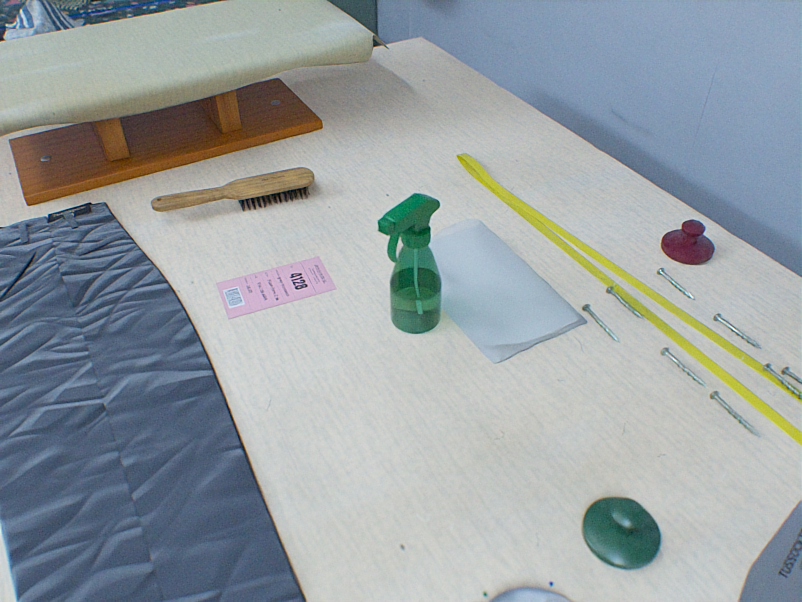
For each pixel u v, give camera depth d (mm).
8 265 986
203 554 651
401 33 2446
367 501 703
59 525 676
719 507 691
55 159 1193
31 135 1260
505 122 1311
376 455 745
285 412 791
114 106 1050
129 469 725
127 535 668
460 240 1032
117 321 895
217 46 1162
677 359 833
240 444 750
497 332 883
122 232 1045
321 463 738
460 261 994
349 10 2494
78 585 630
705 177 1482
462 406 793
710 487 708
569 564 649
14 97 1022
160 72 1081
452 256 1003
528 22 1825
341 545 667
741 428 764
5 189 1159
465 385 817
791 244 1352
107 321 896
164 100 1091
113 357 847
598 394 803
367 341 875
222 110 1227
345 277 971
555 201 1107
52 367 836
